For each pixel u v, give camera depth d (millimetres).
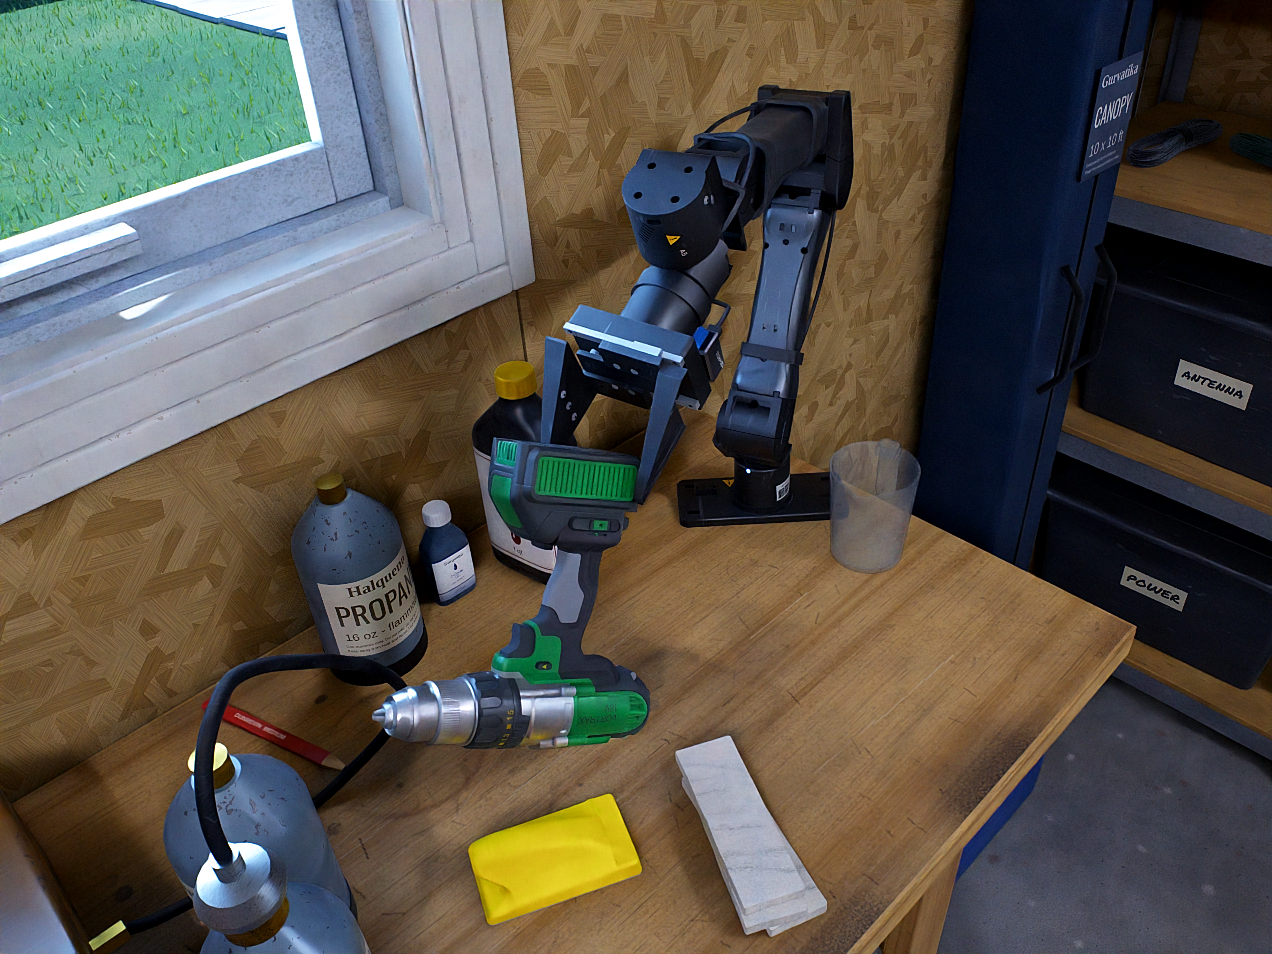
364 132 939
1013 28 1356
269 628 1004
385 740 850
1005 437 1672
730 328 1334
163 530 880
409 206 968
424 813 848
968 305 1607
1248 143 1633
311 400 933
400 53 861
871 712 907
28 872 698
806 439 1586
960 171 1517
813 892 760
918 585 1033
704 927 753
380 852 820
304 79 885
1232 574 1762
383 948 753
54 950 650
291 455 941
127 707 925
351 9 861
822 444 1628
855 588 1036
